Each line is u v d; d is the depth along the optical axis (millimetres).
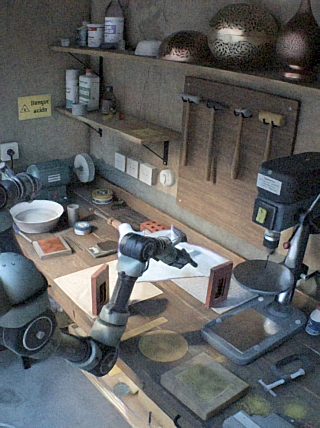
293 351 1186
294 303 1385
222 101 1436
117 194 2136
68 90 2002
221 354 1178
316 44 972
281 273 1169
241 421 819
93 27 1784
